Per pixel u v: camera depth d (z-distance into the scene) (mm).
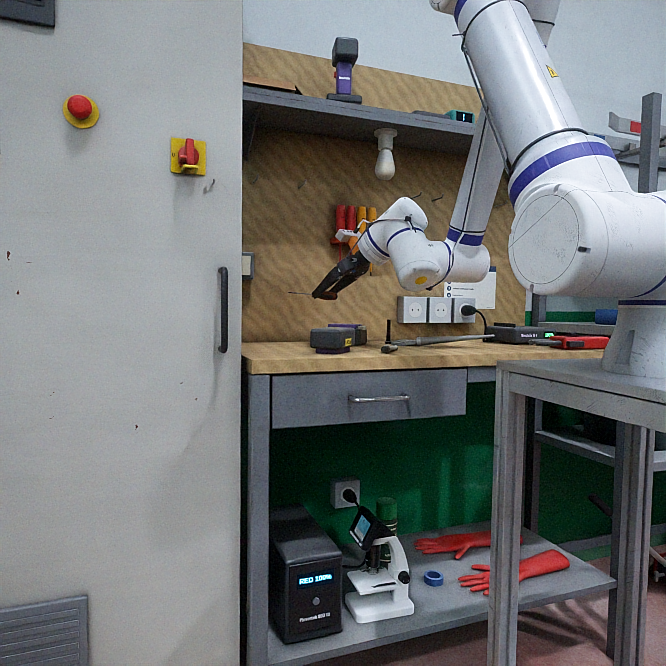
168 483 1031
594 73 1924
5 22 889
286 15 1503
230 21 1022
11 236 910
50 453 952
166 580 1041
